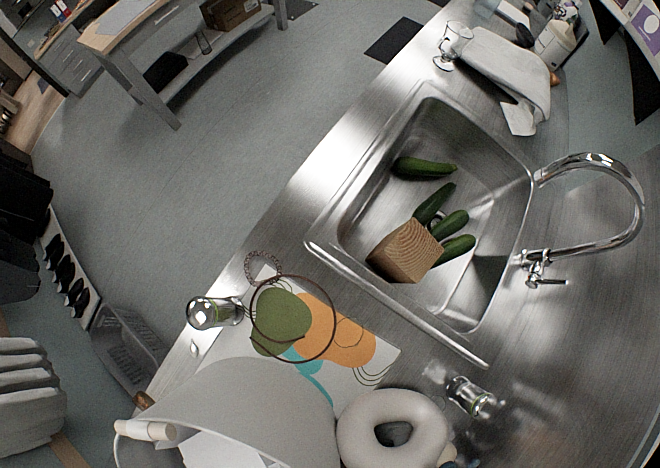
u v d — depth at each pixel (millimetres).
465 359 409
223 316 362
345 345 427
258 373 353
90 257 1418
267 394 294
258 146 1530
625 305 158
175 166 1528
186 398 240
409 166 626
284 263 463
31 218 1082
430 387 403
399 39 1720
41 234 1346
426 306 598
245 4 1414
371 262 580
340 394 407
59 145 1685
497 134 508
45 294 1069
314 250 462
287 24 1742
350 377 413
